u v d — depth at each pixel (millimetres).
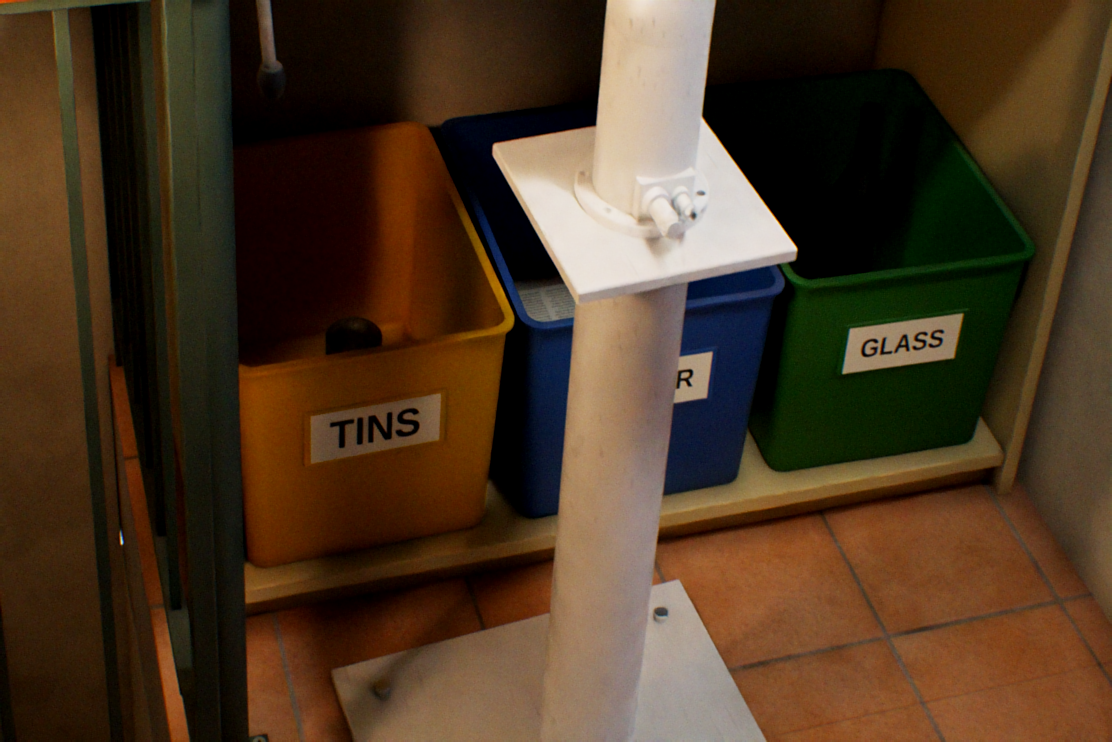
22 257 2514
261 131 2525
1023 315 2427
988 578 2421
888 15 2700
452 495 2292
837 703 2248
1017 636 2349
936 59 2578
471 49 2556
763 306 2270
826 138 2675
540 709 2194
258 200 2449
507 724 2175
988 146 2468
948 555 2448
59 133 2438
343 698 2187
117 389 2582
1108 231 2294
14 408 2632
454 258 2366
